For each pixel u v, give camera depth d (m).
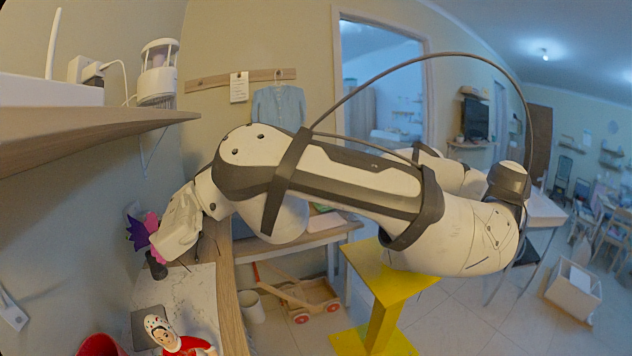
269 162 0.189
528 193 0.208
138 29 0.264
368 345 0.906
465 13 1.214
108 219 0.240
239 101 1.027
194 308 0.279
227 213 0.313
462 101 1.802
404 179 0.191
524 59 1.594
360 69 4.227
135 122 0.153
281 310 1.310
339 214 1.195
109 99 0.235
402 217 0.178
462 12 1.220
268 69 1.020
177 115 0.322
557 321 0.418
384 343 0.874
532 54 1.275
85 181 0.165
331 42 1.119
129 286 0.245
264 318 1.196
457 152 1.958
